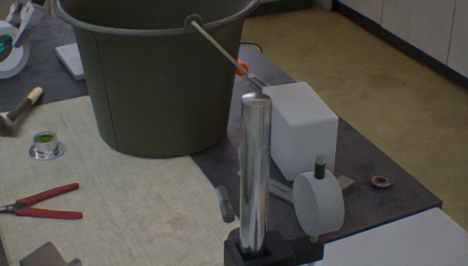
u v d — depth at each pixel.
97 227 0.943
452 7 3.157
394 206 0.988
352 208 0.984
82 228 0.940
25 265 0.814
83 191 1.018
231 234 0.666
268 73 1.375
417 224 0.918
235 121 1.205
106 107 1.065
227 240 0.648
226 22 0.971
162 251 0.900
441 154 2.771
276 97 1.066
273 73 1.375
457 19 3.143
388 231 0.905
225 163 1.088
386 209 0.981
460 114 3.069
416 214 0.937
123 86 1.019
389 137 2.890
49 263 0.834
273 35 3.862
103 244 0.911
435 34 3.314
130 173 1.060
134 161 1.090
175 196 1.008
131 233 0.932
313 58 3.591
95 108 1.102
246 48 1.484
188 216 0.967
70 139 1.148
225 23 0.970
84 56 1.043
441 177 2.624
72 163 1.084
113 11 1.188
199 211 0.977
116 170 1.065
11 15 1.358
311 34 3.879
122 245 0.910
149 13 1.220
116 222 0.953
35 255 0.828
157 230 0.939
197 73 1.018
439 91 3.269
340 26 3.992
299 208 0.648
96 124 1.193
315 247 0.650
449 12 3.184
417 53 3.587
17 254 0.889
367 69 3.478
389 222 0.963
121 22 1.204
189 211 0.977
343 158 1.101
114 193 1.014
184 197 1.006
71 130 1.175
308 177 0.621
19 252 0.893
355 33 3.900
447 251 0.867
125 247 0.906
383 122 3.002
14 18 1.357
